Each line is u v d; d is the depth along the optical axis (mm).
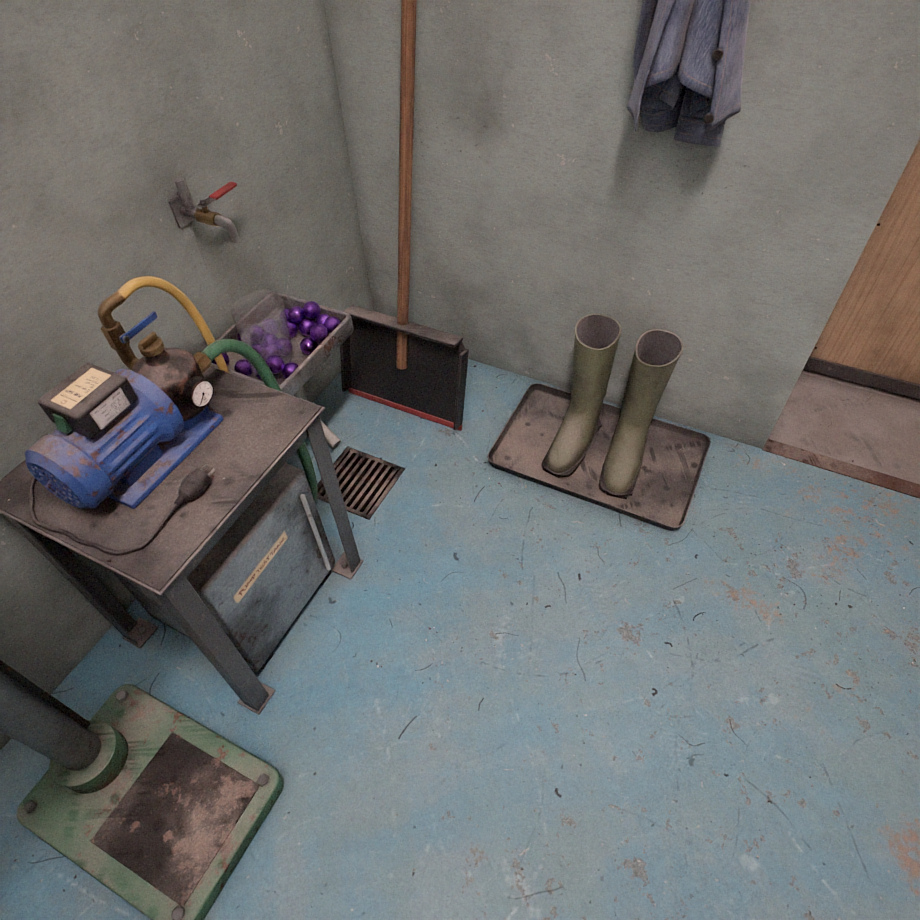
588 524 1689
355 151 1753
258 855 1223
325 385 2051
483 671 1442
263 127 1457
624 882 1177
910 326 1795
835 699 1379
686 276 1572
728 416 1813
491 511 1726
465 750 1334
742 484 1759
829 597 1533
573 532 1675
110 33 1080
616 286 1681
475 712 1384
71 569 1307
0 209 1015
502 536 1673
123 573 990
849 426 1885
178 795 1248
